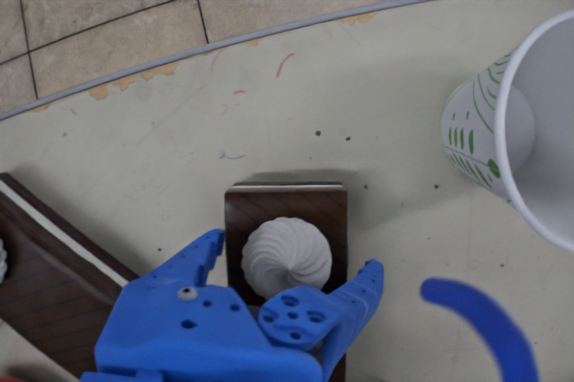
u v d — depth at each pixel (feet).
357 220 0.821
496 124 0.446
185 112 0.802
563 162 0.682
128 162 0.813
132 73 0.795
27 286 0.701
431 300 0.192
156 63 0.792
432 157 0.807
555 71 0.636
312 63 0.791
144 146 0.809
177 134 0.807
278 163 0.811
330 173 0.812
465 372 0.853
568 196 0.616
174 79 0.796
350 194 0.816
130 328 0.446
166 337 0.412
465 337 0.845
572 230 0.517
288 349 0.423
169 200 0.820
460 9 0.777
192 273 0.580
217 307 0.459
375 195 0.816
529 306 0.838
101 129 0.806
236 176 0.814
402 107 0.798
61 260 0.698
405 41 0.785
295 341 0.441
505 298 0.836
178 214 0.822
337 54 0.789
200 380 0.422
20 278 0.700
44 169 0.815
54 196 0.821
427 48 0.786
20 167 0.815
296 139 0.806
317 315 0.480
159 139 0.808
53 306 0.704
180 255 0.616
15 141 0.810
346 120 0.802
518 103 0.776
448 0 0.776
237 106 0.801
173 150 0.810
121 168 0.814
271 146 0.808
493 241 0.823
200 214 0.822
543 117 0.748
